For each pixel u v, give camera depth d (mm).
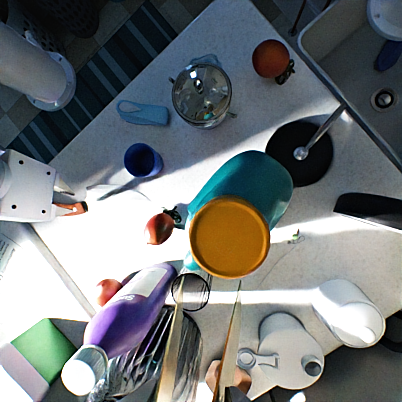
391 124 735
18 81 370
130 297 305
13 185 289
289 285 414
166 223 388
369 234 389
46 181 347
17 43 342
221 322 438
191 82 312
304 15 1171
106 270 468
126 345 261
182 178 432
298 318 415
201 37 411
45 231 484
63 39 1494
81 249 474
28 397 371
